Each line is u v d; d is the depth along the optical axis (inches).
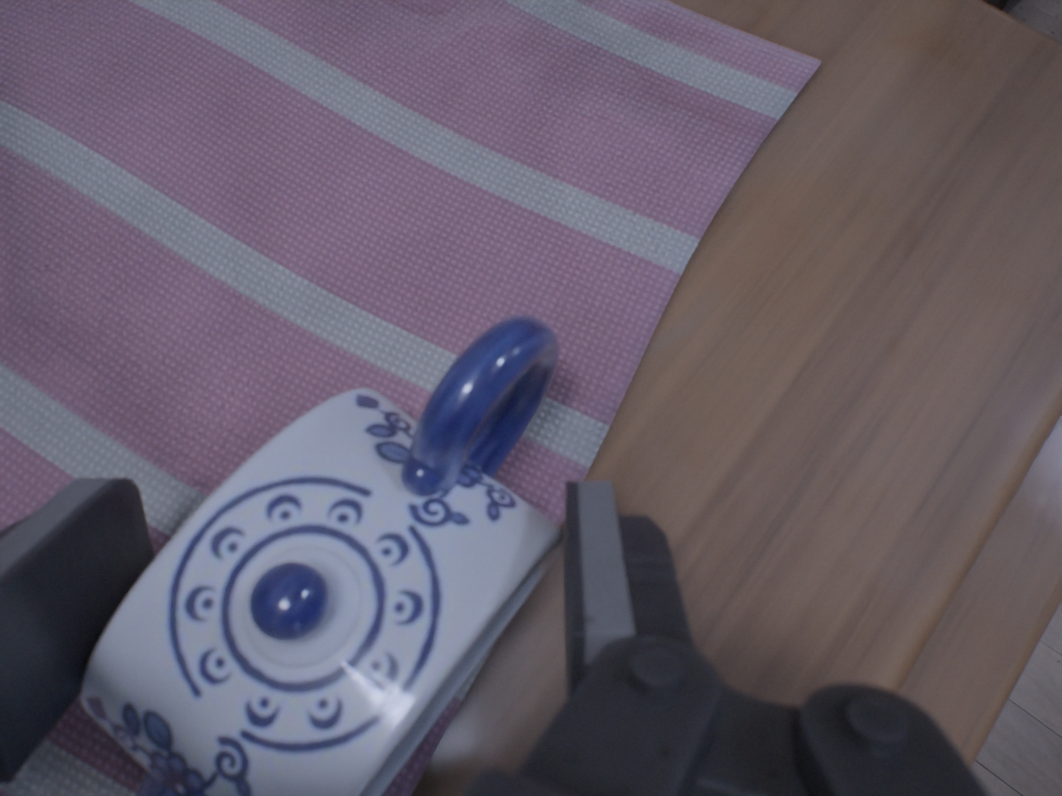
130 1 7.02
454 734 4.94
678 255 6.10
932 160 6.49
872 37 6.95
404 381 5.72
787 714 2.95
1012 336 5.93
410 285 6.01
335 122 6.56
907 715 2.68
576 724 2.65
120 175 6.36
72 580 3.97
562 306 5.93
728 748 2.80
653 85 6.68
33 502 5.41
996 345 5.90
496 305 5.94
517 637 5.14
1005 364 5.85
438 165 6.41
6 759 3.49
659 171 6.37
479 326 5.88
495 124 6.54
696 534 5.39
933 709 5.88
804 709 2.71
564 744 2.57
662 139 6.48
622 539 4.10
